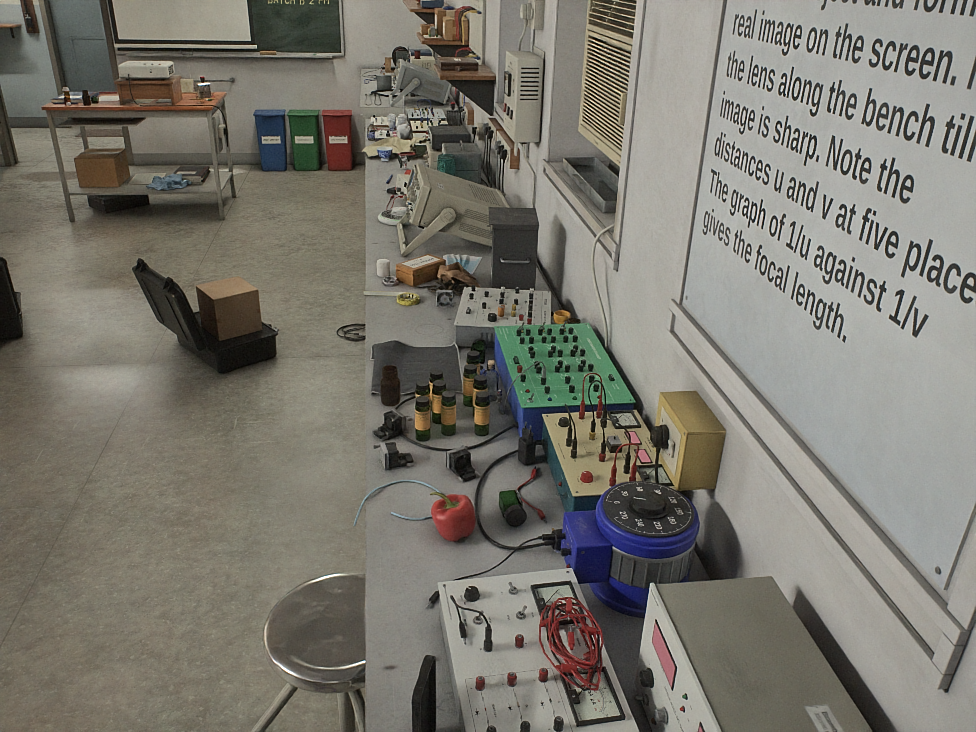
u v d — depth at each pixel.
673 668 1.022
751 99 1.214
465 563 1.432
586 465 1.565
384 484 1.638
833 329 1.018
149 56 6.560
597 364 1.930
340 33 6.649
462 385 2.017
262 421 3.238
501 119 3.530
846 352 0.991
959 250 0.792
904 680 0.910
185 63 6.617
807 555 1.110
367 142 4.534
